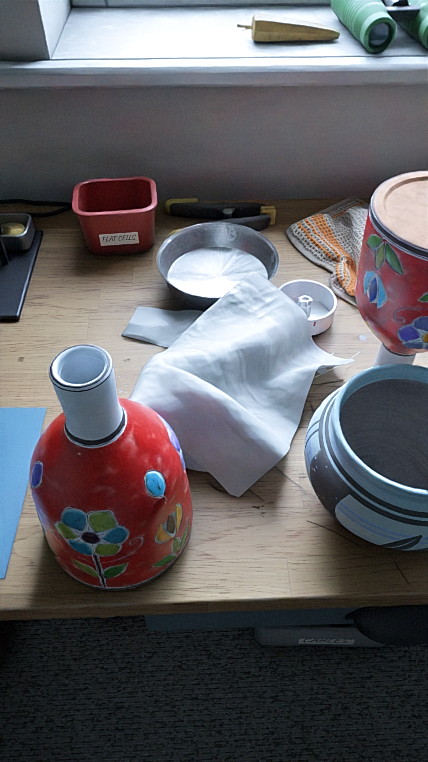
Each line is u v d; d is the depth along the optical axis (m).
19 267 0.714
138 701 1.086
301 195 0.858
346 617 0.512
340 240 0.751
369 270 0.470
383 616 0.491
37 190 0.835
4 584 0.454
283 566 0.465
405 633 0.488
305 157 0.811
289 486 0.515
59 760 1.023
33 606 0.443
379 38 0.700
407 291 0.445
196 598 0.448
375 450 0.530
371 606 0.494
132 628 1.175
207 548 0.475
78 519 0.377
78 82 0.689
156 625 0.516
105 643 1.156
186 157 0.804
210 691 1.098
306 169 0.826
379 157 0.816
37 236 0.759
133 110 0.751
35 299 0.686
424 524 0.402
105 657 1.138
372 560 0.469
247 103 0.750
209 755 1.029
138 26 0.779
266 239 0.701
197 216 0.797
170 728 1.057
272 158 0.811
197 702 1.085
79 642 1.157
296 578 0.458
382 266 0.450
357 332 0.649
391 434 0.530
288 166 0.821
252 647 1.152
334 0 0.764
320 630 1.022
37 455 0.397
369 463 0.522
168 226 0.789
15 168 0.807
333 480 0.427
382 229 0.434
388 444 0.530
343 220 0.779
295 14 0.815
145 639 1.161
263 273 0.701
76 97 0.735
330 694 1.095
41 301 0.683
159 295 0.691
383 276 0.455
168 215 0.808
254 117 0.764
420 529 0.404
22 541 0.479
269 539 0.481
